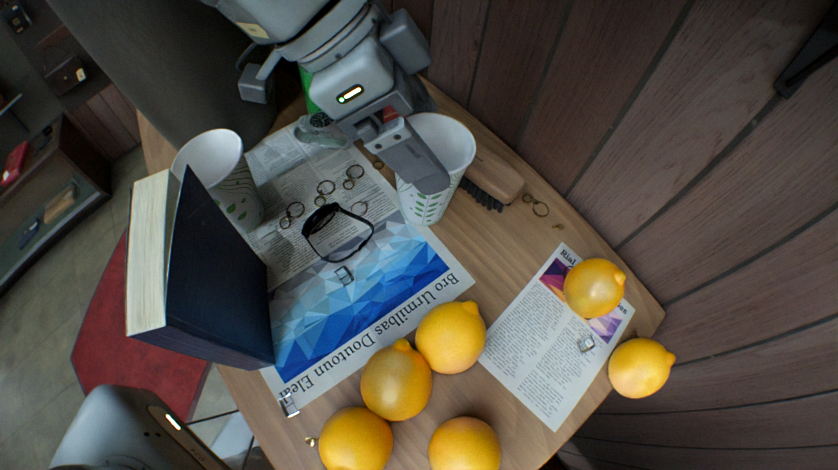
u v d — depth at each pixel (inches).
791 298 6.99
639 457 21.04
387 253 14.08
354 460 8.42
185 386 41.05
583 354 12.32
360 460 8.46
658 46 7.77
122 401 12.90
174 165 10.74
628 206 12.67
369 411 9.92
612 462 25.97
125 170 59.20
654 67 8.38
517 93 14.55
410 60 7.73
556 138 14.20
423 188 10.45
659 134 9.64
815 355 6.28
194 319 6.78
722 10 5.27
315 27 6.04
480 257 14.17
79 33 7.28
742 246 8.41
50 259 48.61
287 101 18.35
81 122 47.74
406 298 13.24
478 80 16.17
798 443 7.21
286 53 6.75
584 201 14.88
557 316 13.05
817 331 6.10
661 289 13.02
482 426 9.49
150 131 17.48
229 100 13.03
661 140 9.70
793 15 3.51
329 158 16.30
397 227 14.65
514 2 11.29
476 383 11.85
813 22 3.10
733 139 7.20
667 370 9.60
